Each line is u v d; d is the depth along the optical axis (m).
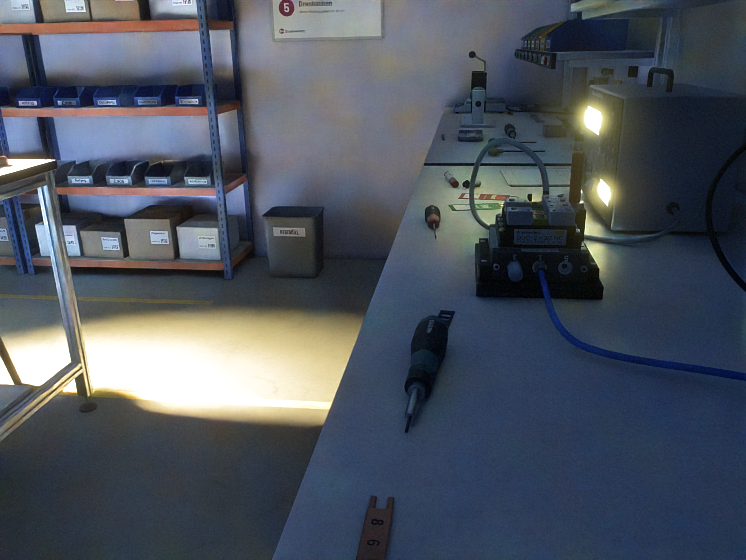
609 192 1.200
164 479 1.997
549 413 0.619
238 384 2.553
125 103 3.561
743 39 1.511
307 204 3.963
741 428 0.589
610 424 0.599
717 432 0.584
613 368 0.702
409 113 3.702
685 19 1.650
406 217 1.334
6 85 3.966
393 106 3.700
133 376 2.633
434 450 0.566
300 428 2.250
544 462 0.547
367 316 0.850
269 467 2.044
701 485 0.515
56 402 2.450
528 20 3.458
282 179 3.931
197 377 2.614
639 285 0.937
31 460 2.104
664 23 1.739
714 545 0.454
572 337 0.739
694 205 1.152
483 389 0.664
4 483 1.994
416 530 0.473
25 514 1.858
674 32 1.663
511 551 0.452
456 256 1.082
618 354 0.702
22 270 3.863
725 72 1.612
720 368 0.697
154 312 3.272
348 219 3.960
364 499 0.507
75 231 3.802
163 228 3.696
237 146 3.900
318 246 3.696
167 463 2.074
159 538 1.756
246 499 1.901
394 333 0.798
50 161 2.115
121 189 3.608
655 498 0.501
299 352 2.810
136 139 3.970
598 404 0.633
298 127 3.813
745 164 1.482
